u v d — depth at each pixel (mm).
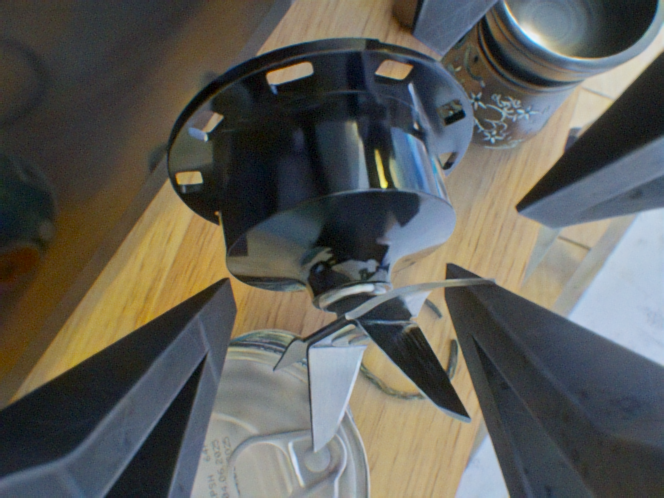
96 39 123
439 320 258
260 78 88
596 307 428
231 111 95
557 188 61
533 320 76
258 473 140
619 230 453
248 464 141
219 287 100
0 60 101
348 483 140
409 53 90
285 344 182
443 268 262
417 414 251
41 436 57
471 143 273
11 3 96
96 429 58
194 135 100
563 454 59
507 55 188
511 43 179
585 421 53
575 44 199
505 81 206
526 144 274
